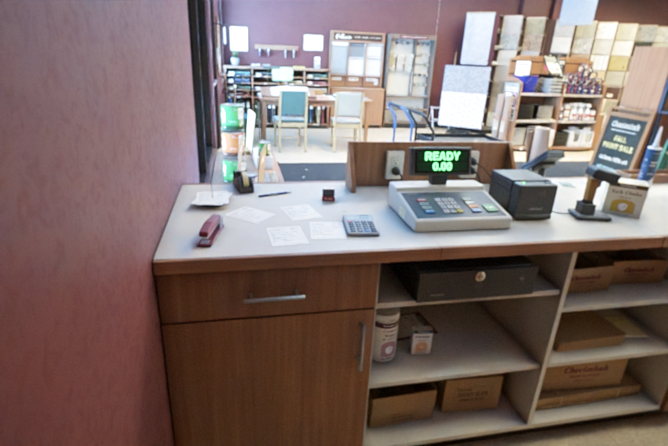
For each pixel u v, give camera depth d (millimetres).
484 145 1876
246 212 1474
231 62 8419
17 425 440
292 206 1552
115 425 765
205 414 1336
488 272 1371
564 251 1371
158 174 1251
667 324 1766
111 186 790
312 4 8342
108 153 778
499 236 1374
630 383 1852
